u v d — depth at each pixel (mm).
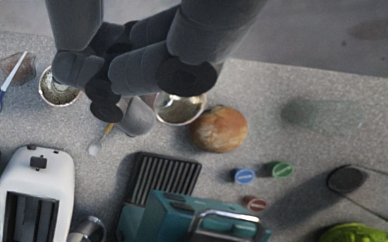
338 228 540
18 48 584
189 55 96
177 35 96
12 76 604
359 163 513
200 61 96
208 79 101
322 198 547
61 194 470
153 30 130
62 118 613
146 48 118
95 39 147
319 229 568
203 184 591
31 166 495
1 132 659
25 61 590
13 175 489
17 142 658
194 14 85
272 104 513
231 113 496
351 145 506
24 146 639
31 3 1346
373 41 1105
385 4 1061
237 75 510
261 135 535
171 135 573
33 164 493
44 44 570
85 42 137
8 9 1379
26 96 615
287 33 1159
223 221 371
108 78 132
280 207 571
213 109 515
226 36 86
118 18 1283
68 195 471
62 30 134
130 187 597
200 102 471
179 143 574
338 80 479
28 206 492
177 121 508
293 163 538
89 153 618
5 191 494
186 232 368
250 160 554
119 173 626
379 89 470
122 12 1271
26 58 587
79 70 141
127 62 123
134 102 168
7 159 679
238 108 528
